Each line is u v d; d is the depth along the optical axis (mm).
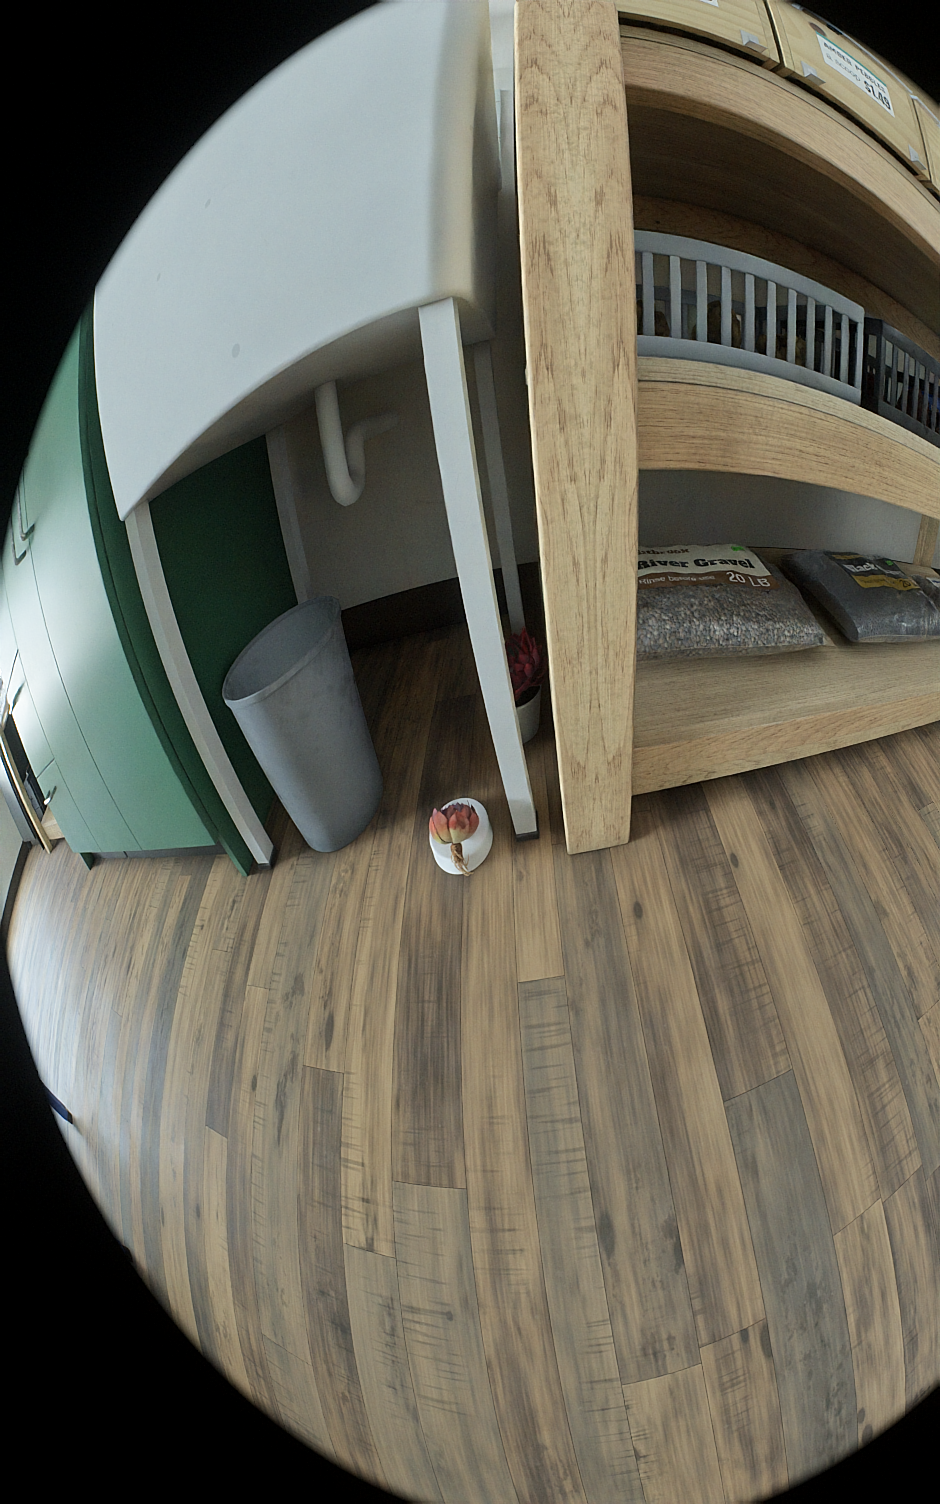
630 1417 108
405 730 727
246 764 543
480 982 434
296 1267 165
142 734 300
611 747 454
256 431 404
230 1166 212
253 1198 200
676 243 267
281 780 450
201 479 364
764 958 429
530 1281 223
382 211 148
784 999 393
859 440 323
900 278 366
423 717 748
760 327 525
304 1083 325
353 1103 324
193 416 172
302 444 640
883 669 581
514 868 535
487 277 338
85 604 165
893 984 367
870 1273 152
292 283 154
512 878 525
